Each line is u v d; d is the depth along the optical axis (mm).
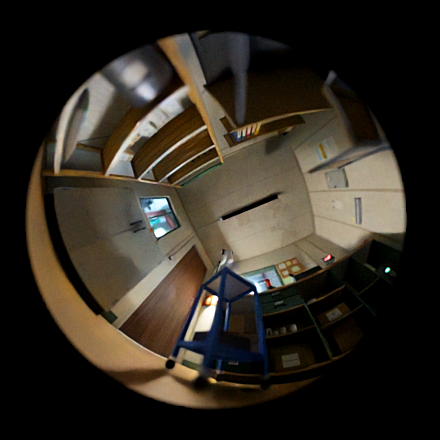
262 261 2061
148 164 778
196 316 1240
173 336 754
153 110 296
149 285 893
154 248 881
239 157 1877
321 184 1201
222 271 791
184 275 1586
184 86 245
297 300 625
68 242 223
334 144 612
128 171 971
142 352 245
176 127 633
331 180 903
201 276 2037
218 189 2157
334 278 559
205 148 943
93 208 426
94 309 224
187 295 1402
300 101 280
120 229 610
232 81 334
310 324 397
